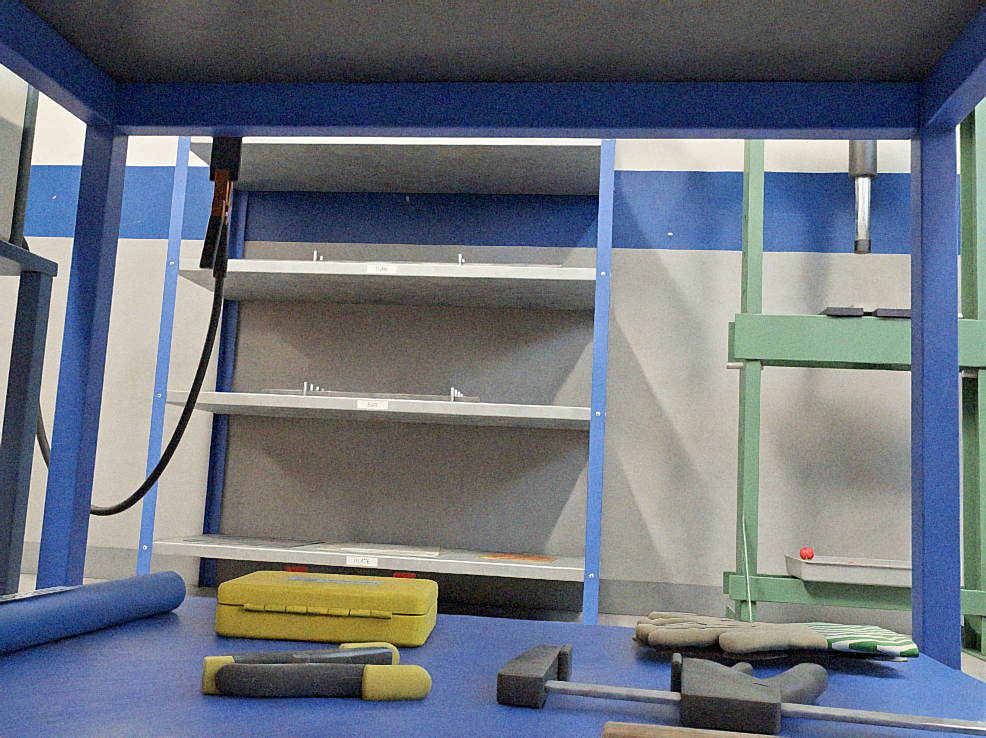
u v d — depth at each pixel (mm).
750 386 2359
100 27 1041
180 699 622
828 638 848
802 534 2621
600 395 2307
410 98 1137
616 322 2760
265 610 855
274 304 2894
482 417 2405
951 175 1046
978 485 2346
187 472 2859
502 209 2846
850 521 2610
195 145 2549
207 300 2923
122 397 2915
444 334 2818
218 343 2900
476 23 988
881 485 2613
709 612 2618
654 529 2671
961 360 2297
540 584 2684
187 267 2486
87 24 1036
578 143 2401
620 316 2761
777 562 2620
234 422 2861
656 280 2762
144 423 2896
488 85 1127
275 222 2929
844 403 2653
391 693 648
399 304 2811
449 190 2827
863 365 2442
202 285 2677
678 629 848
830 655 872
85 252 1160
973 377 2349
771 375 2687
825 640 844
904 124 1061
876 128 1065
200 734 542
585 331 2768
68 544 1115
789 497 2638
